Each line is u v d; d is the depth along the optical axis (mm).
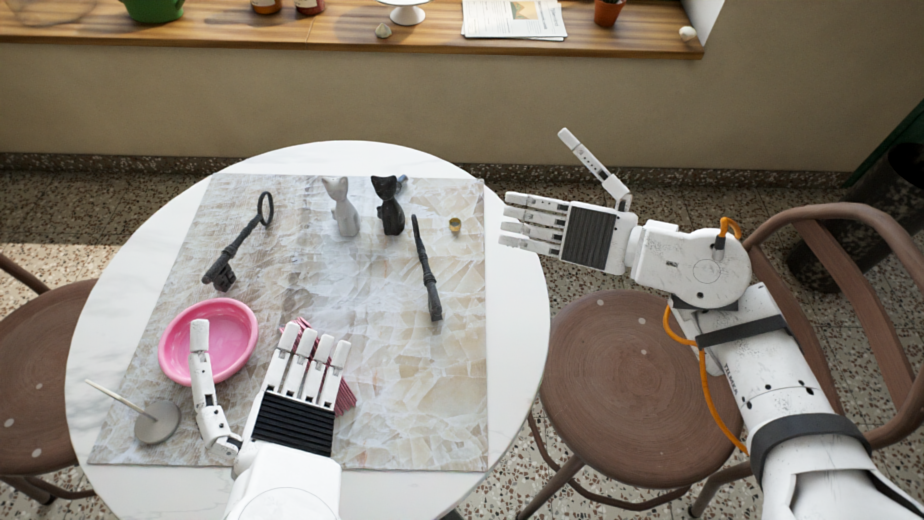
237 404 612
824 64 1441
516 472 1256
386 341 666
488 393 628
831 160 1755
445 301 705
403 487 562
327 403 511
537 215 644
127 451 577
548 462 1032
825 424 420
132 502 548
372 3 1508
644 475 832
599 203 1806
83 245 1654
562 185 1857
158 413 596
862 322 711
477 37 1405
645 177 1833
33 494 1121
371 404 615
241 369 639
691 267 517
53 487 988
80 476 1233
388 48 1389
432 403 617
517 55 1401
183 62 1470
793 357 477
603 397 914
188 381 598
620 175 1826
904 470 1275
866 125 1624
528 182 1863
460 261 747
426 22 1448
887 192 1280
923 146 1318
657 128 1648
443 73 1487
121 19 1430
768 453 435
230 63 1470
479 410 613
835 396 726
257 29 1411
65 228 1696
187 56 1453
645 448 860
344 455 579
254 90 1548
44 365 933
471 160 1783
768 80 1489
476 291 716
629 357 963
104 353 652
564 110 1593
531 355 660
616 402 909
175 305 694
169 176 1850
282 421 441
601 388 924
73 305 1008
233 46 1391
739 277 496
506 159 1776
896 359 648
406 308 697
